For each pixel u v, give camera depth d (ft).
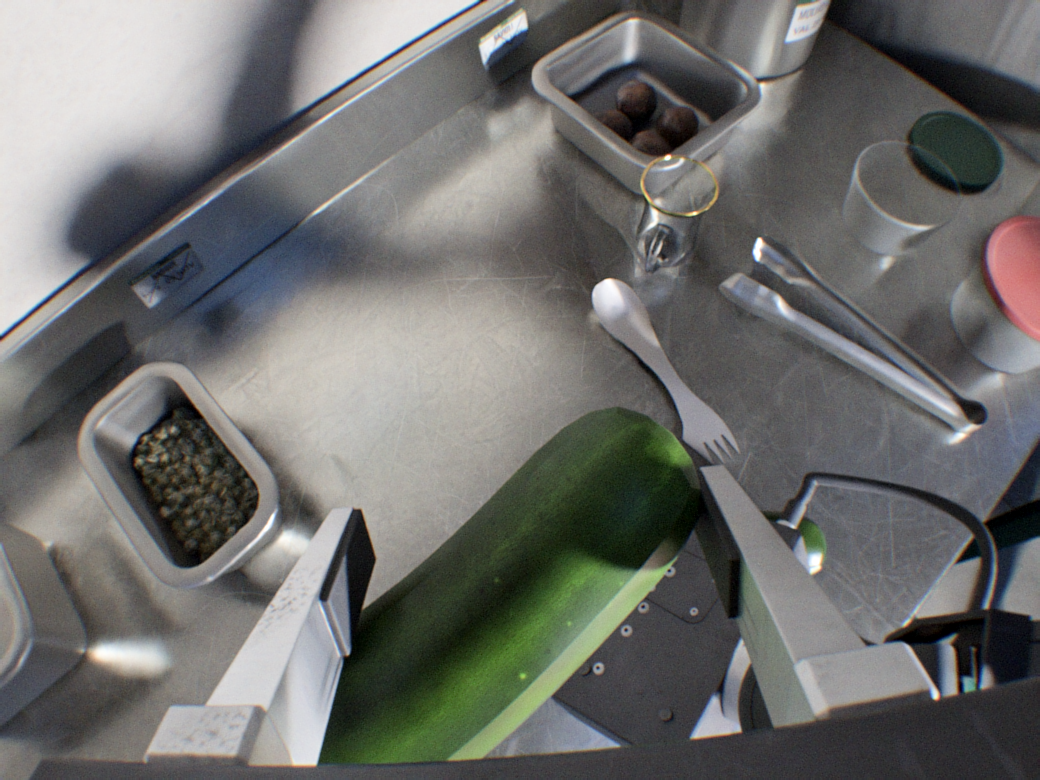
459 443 1.692
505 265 1.898
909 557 1.512
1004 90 2.046
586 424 0.457
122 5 1.252
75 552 1.622
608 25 1.991
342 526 0.482
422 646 0.433
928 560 1.505
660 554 0.433
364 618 0.471
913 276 1.821
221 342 1.849
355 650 0.448
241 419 1.750
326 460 1.692
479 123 2.127
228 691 0.336
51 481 1.705
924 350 1.726
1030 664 0.711
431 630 0.435
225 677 0.347
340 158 1.934
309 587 0.417
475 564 0.442
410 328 1.832
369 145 1.981
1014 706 0.217
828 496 1.585
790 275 1.823
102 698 1.471
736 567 0.397
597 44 1.991
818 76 2.157
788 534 1.074
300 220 2.000
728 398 1.702
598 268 1.879
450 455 1.681
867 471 1.604
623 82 2.169
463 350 1.797
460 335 1.815
